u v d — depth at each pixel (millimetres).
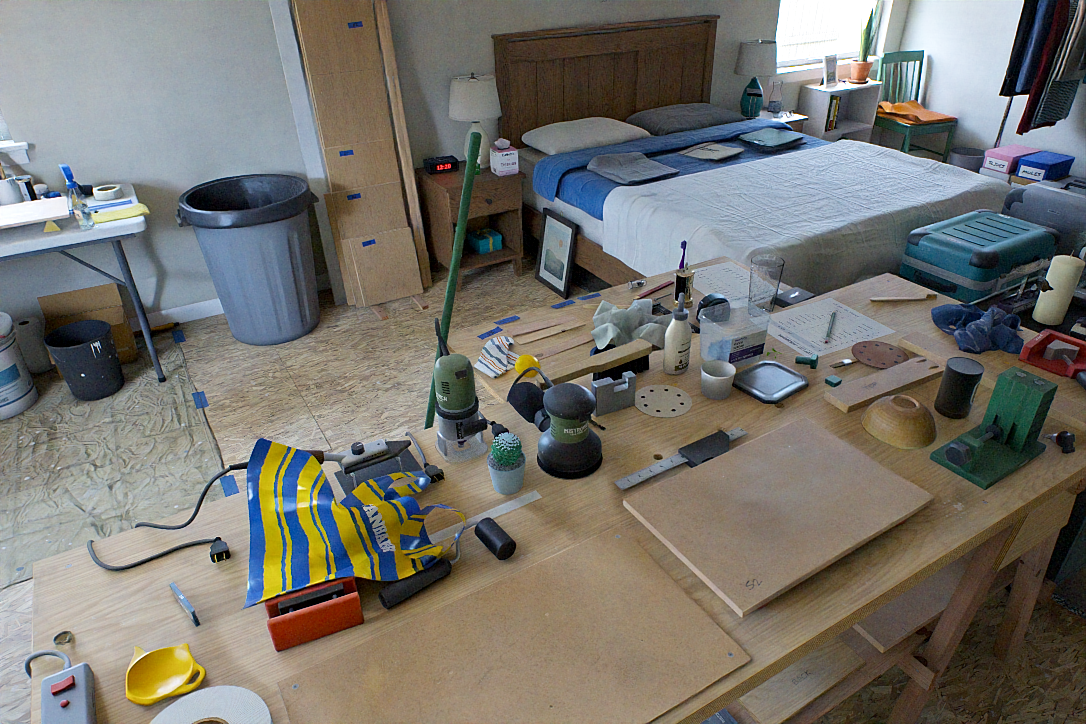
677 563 1152
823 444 1346
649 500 1223
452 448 1413
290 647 1026
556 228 3901
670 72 4580
